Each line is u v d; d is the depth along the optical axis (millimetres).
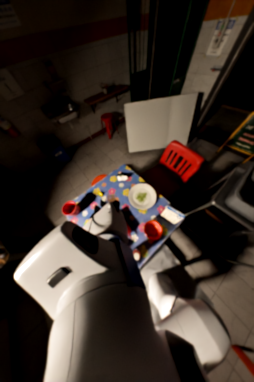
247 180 678
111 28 1447
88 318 58
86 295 67
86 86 1722
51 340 60
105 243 104
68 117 1572
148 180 1164
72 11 1156
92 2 1201
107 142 2331
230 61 1160
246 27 964
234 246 973
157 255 634
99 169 1926
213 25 1133
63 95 1607
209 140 1978
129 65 1801
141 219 663
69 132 2041
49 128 1775
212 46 1205
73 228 90
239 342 764
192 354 70
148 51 1784
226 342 229
